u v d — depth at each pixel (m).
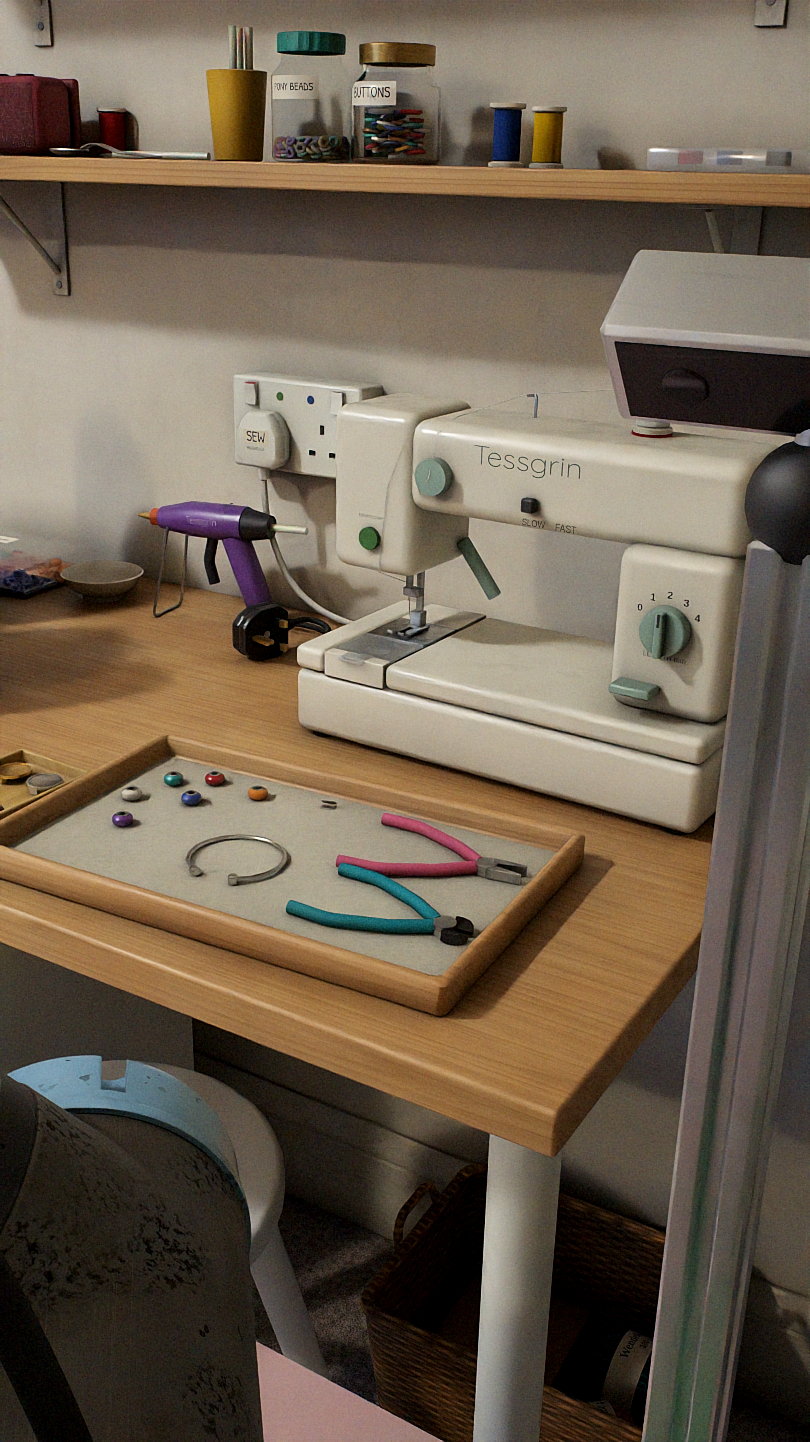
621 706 0.962
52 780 0.981
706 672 0.914
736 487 0.874
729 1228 0.362
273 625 1.254
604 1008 0.749
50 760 1.008
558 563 1.241
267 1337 1.475
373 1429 0.531
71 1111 0.249
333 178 1.067
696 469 0.885
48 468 1.526
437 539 1.050
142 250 1.367
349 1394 0.546
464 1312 1.432
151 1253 0.222
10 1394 0.192
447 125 1.164
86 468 1.497
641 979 0.777
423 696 1.021
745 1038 0.341
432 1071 0.698
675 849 0.926
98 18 1.307
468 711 1.004
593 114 1.099
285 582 1.407
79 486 1.511
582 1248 1.433
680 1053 1.342
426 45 1.062
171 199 1.330
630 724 0.934
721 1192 0.359
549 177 0.980
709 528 0.891
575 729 0.956
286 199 1.266
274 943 0.774
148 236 1.358
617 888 0.874
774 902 0.325
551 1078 0.691
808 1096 1.284
